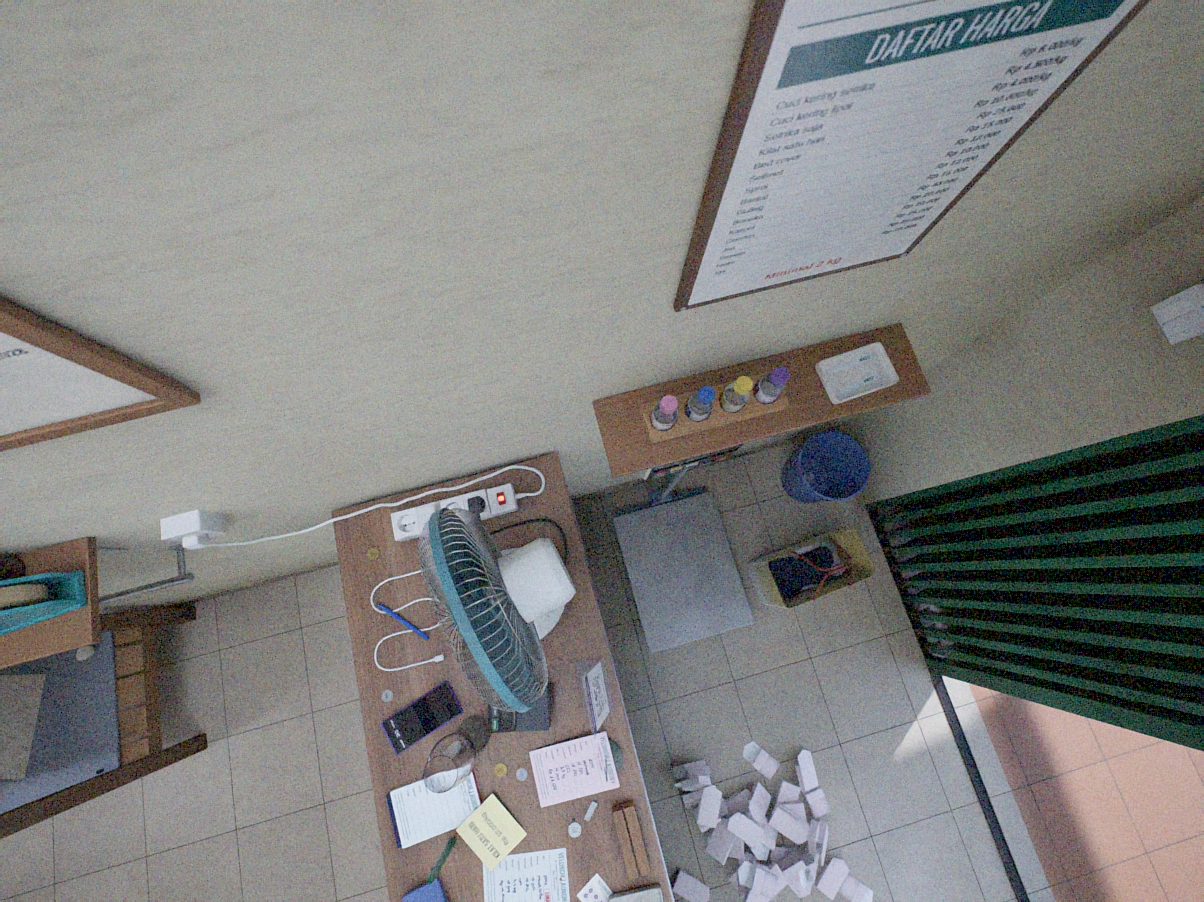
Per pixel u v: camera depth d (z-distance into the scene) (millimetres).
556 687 1112
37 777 1602
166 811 1804
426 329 586
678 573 1921
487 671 698
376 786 1065
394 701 1103
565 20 306
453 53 307
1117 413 1024
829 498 1799
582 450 1324
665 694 1907
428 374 693
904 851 1797
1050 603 1351
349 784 1829
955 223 682
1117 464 1155
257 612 1960
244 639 1937
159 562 1267
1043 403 1173
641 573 1919
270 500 1032
